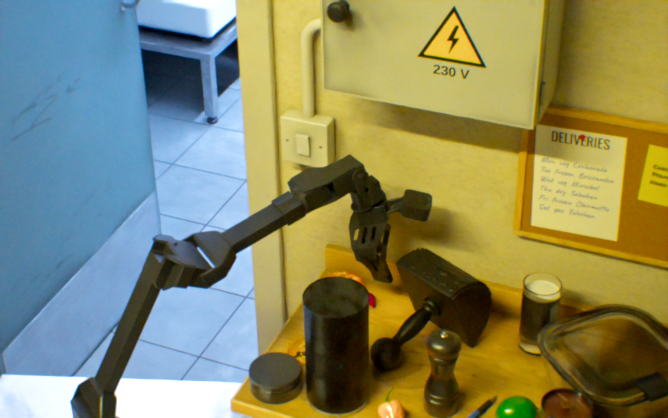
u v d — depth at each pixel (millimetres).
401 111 1959
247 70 2025
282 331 2032
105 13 3129
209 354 3408
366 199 1920
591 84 1793
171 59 5004
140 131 3434
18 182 2895
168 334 3487
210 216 4003
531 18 1636
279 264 2230
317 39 1954
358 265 2147
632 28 1721
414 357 1968
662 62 1729
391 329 2030
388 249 2122
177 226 3958
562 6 1726
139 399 2116
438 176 1996
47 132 2975
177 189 4150
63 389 2143
